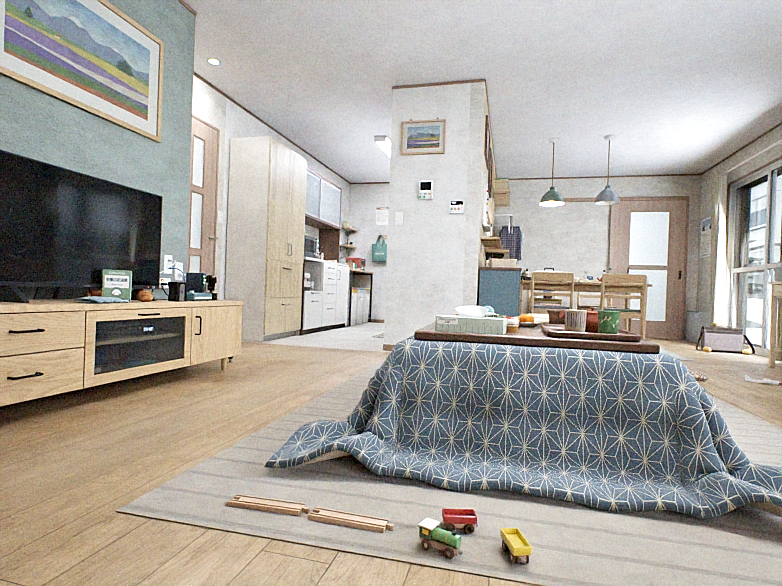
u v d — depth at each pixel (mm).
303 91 4298
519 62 3621
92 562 862
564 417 1310
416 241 4064
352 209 7882
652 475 1210
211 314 2628
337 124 5123
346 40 3394
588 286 4916
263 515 1057
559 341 1422
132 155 2647
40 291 2158
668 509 1103
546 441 1296
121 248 2275
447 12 3011
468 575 865
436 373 1424
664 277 6624
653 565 914
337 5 2980
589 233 6914
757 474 1170
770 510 1078
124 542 932
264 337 4498
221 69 3921
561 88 4043
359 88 4191
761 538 1035
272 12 3082
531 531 1029
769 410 2318
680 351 4956
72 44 2256
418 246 4059
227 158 4500
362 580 838
